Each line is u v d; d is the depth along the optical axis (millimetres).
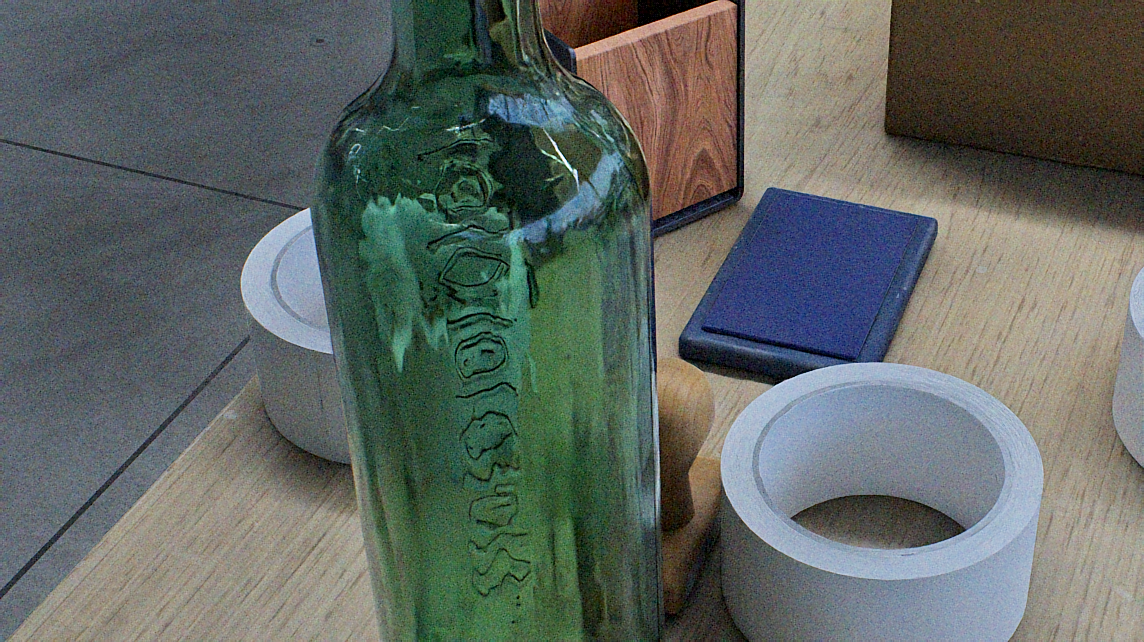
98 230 2226
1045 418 669
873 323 692
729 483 561
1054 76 782
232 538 600
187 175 2330
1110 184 797
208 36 2611
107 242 2207
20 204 2261
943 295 726
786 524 548
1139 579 606
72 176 2315
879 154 806
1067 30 768
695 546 585
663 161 729
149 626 568
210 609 575
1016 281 736
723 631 579
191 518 606
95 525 1829
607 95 693
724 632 578
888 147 811
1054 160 807
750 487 560
